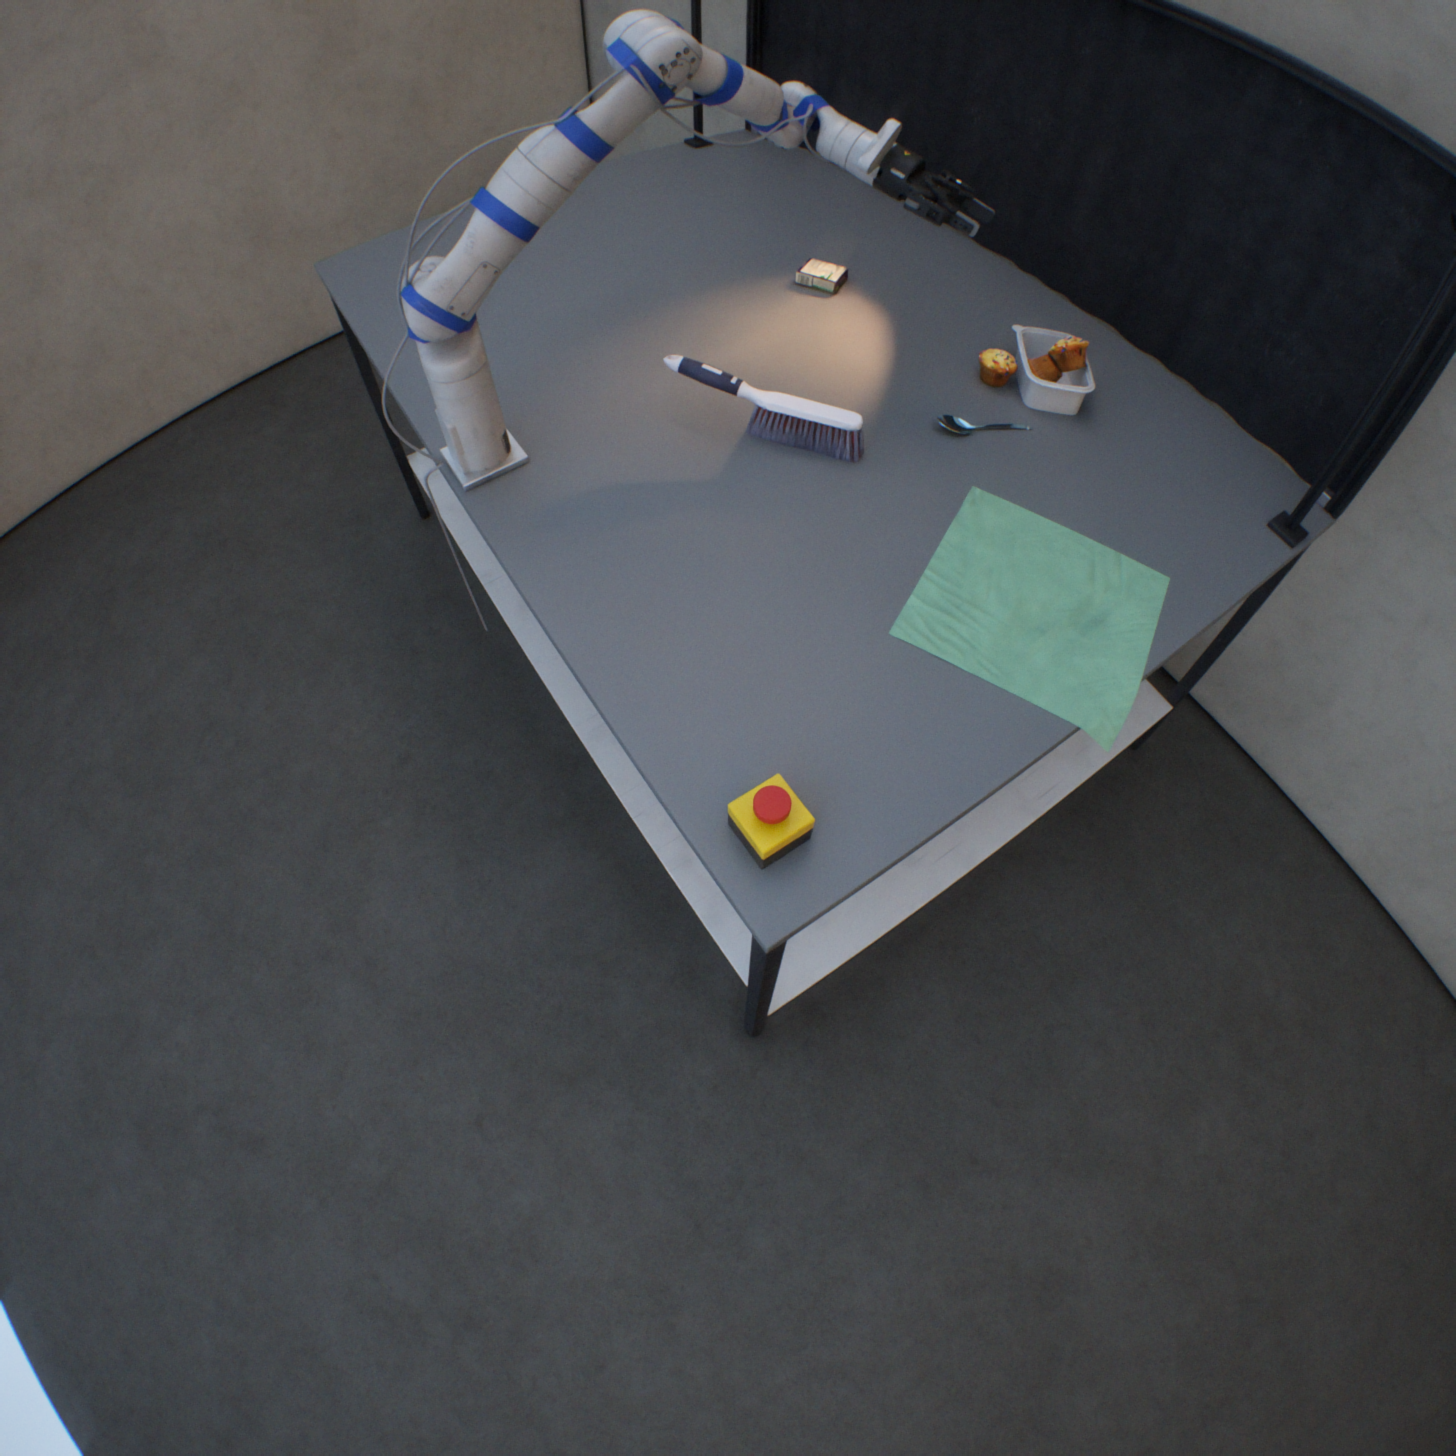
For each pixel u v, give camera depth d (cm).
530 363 129.4
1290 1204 140.8
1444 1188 137.0
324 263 153.8
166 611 217.3
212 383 265.3
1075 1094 156.2
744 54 193.2
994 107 128.7
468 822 185.4
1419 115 73.0
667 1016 164.8
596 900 177.0
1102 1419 121.0
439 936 171.8
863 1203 146.3
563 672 178.2
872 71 145.7
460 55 222.7
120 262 201.8
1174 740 198.9
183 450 256.2
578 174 79.6
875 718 95.2
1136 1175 147.0
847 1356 130.9
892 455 117.9
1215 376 126.3
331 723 198.0
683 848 158.5
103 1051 152.6
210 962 165.8
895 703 96.2
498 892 177.3
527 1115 153.7
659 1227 143.6
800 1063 160.3
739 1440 122.2
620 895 177.6
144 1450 103.4
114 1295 123.6
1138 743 193.8
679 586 104.5
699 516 110.7
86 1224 131.1
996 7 110.5
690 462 116.3
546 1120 153.4
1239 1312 129.8
